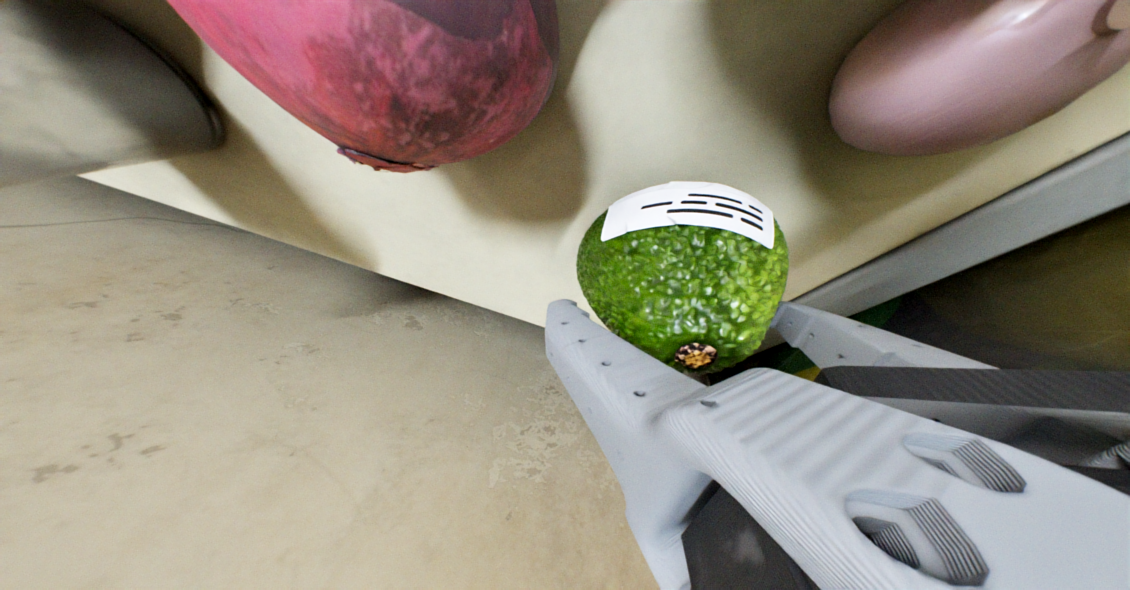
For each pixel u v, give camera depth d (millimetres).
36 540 113
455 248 160
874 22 77
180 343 178
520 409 237
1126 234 107
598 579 175
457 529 166
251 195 148
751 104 94
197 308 197
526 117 72
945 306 140
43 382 144
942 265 129
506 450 209
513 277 172
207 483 141
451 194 133
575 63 91
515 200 132
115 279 190
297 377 190
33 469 125
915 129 67
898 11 64
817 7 76
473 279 178
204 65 104
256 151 128
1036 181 102
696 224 70
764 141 101
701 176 113
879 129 72
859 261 134
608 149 110
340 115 56
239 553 130
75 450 133
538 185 124
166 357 171
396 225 152
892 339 61
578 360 53
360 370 209
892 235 122
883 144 75
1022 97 58
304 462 161
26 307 162
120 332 171
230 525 135
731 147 104
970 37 55
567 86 96
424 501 169
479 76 53
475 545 164
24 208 200
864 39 69
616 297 75
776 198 116
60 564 112
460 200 135
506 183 126
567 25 84
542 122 105
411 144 65
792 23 79
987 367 51
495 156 117
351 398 193
